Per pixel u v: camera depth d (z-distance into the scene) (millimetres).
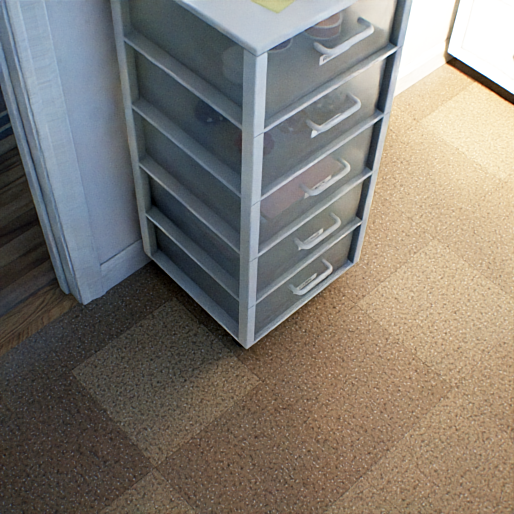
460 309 1835
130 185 1675
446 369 1735
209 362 1734
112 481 1558
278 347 1762
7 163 2088
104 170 1580
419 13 2105
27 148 1438
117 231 1747
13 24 1174
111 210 1682
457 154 2150
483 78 2320
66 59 1315
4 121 2185
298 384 1706
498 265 1917
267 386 1706
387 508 1537
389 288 1867
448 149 2161
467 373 1734
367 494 1554
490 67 2173
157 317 1802
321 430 1640
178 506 1530
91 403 1664
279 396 1687
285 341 1772
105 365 1722
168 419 1647
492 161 2138
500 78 2167
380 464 1595
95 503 1528
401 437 1633
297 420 1653
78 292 1786
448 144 2173
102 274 1788
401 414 1666
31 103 1309
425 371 1731
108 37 1352
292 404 1676
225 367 1727
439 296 1856
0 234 1938
